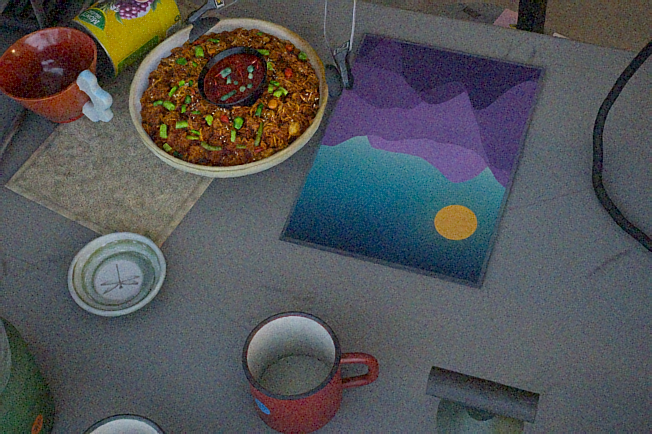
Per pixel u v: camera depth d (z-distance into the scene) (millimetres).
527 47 1376
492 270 1212
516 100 1329
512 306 1187
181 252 1247
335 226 1250
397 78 1358
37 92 1354
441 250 1225
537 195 1260
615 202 1249
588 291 1191
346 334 1181
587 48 1369
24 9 1434
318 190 1277
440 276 1208
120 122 1346
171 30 1381
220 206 1277
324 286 1213
